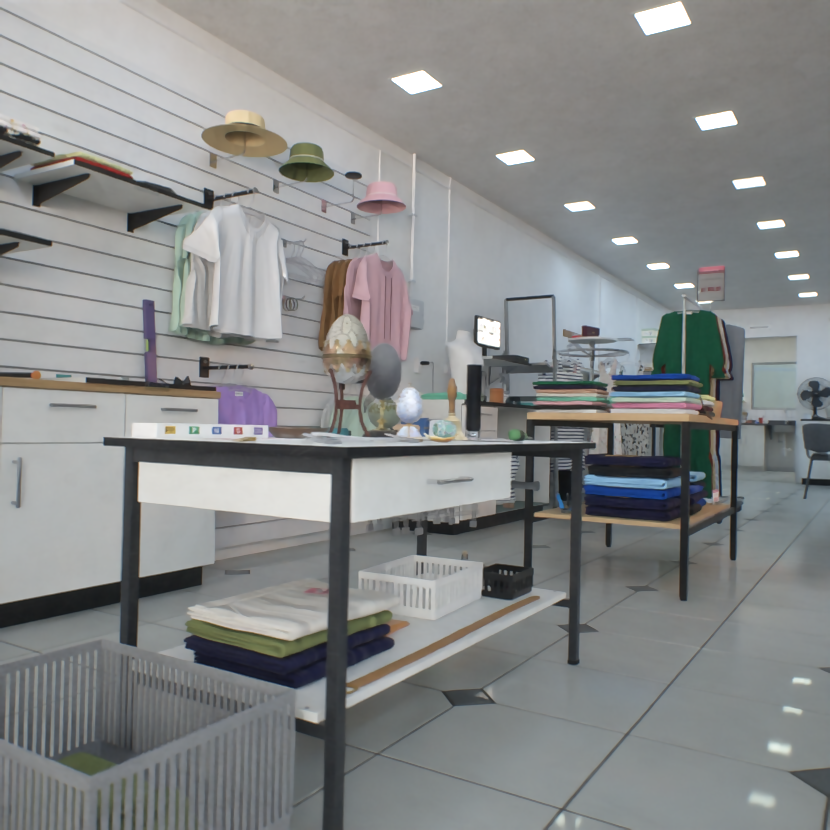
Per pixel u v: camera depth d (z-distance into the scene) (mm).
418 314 5134
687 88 4078
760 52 3676
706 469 5707
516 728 1699
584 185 5729
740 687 2007
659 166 5284
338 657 1214
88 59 3043
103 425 2653
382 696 1882
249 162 3818
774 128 4584
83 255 3034
